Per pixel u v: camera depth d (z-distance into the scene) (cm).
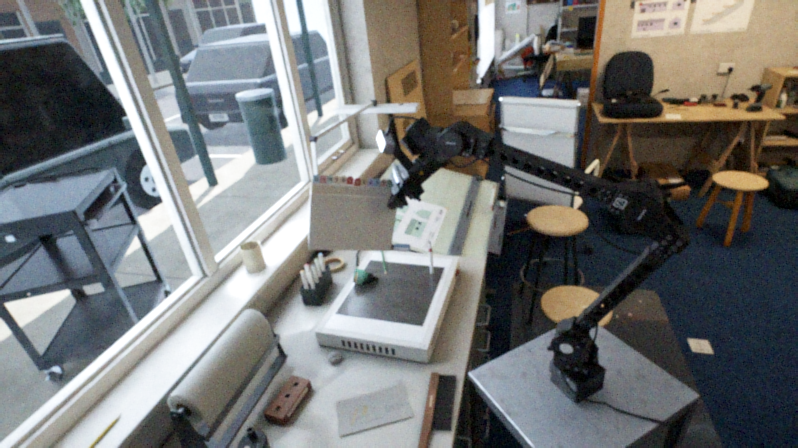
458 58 391.8
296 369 125.4
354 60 236.8
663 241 79.2
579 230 227.0
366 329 128.5
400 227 197.4
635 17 377.1
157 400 104.7
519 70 908.4
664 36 378.6
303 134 197.3
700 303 260.4
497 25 903.1
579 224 230.5
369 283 148.5
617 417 101.3
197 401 96.9
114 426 99.1
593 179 83.9
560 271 301.9
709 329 241.5
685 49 379.2
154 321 123.8
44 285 223.2
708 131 393.6
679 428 109.3
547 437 98.6
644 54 380.8
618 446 95.2
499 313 269.9
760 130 372.7
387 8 258.1
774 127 390.5
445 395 111.5
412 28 313.2
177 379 110.2
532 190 293.5
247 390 113.5
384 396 113.7
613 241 328.6
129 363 114.3
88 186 240.4
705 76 385.2
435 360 123.2
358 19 225.4
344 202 97.7
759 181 296.0
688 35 373.6
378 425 106.0
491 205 226.2
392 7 267.0
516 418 103.7
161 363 115.7
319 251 180.8
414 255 161.8
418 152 97.9
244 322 116.3
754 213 344.4
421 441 100.5
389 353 124.6
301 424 108.8
